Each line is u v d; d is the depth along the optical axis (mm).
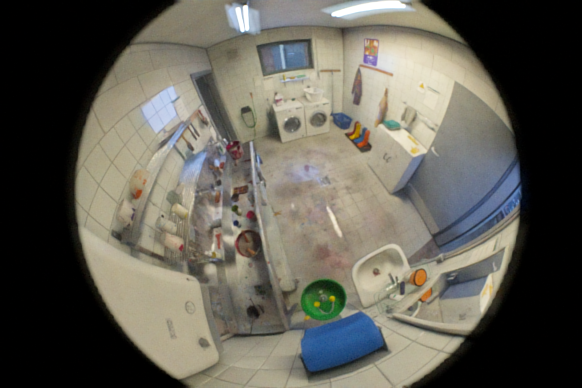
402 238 1637
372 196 2130
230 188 1655
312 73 2444
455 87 461
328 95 3004
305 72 2398
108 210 167
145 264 176
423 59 668
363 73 1964
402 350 123
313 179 2470
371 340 192
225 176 1585
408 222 1753
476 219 627
